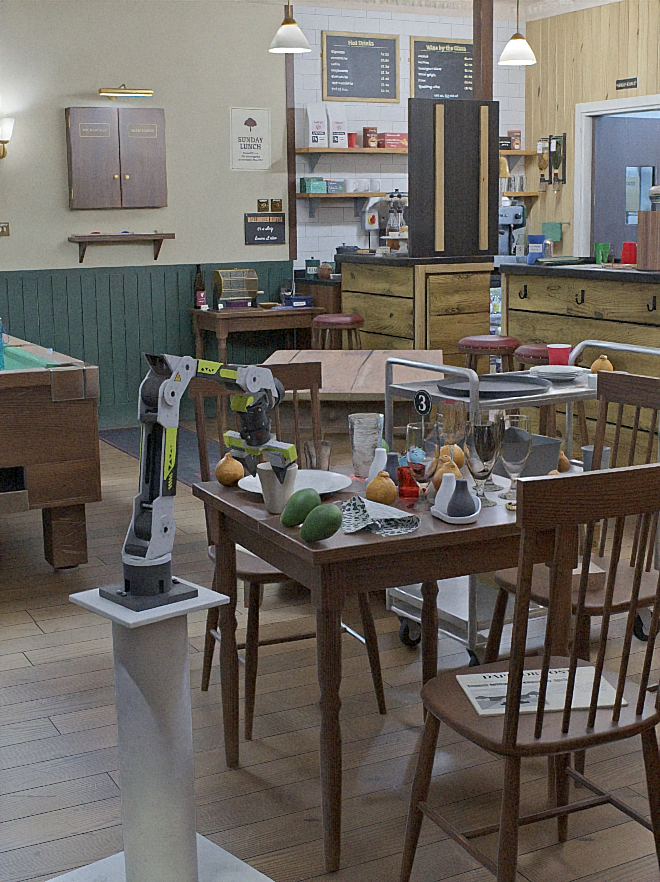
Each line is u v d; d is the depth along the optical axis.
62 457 4.637
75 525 4.795
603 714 2.310
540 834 2.766
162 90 7.942
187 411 8.361
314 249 8.622
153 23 7.846
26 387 4.533
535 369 3.976
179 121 8.028
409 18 8.687
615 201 8.821
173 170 8.060
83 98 7.714
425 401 3.162
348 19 8.471
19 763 3.160
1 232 7.600
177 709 2.405
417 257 7.194
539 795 2.953
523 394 3.609
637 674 3.710
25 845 2.743
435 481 2.846
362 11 8.511
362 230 8.774
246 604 4.392
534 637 4.049
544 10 8.881
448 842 2.739
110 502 6.019
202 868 2.618
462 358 7.404
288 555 2.659
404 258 7.248
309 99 8.429
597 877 2.580
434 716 2.471
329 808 2.583
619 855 2.667
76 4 7.602
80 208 7.815
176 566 4.919
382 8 8.565
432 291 7.235
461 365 7.408
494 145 7.321
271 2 8.180
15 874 2.620
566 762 2.655
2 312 7.688
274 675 3.750
